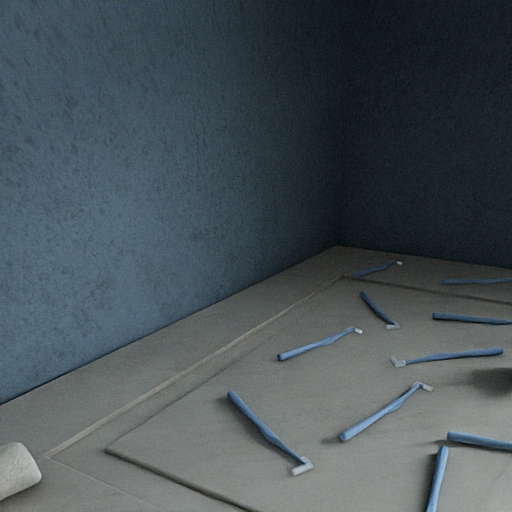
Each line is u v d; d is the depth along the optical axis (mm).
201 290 702
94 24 469
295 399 476
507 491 361
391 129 909
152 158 549
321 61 808
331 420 444
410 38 835
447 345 593
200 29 571
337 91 882
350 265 899
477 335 621
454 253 979
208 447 404
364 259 938
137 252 572
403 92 871
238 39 626
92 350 557
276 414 451
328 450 403
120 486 366
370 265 901
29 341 482
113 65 487
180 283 657
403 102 878
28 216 445
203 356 553
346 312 690
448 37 813
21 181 434
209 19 580
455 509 344
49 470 372
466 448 408
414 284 802
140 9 505
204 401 470
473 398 481
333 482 367
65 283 498
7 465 327
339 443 412
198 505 349
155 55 524
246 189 724
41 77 436
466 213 925
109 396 471
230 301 717
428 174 920
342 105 914
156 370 520
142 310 608
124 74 497
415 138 897
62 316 507
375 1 840
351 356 564
